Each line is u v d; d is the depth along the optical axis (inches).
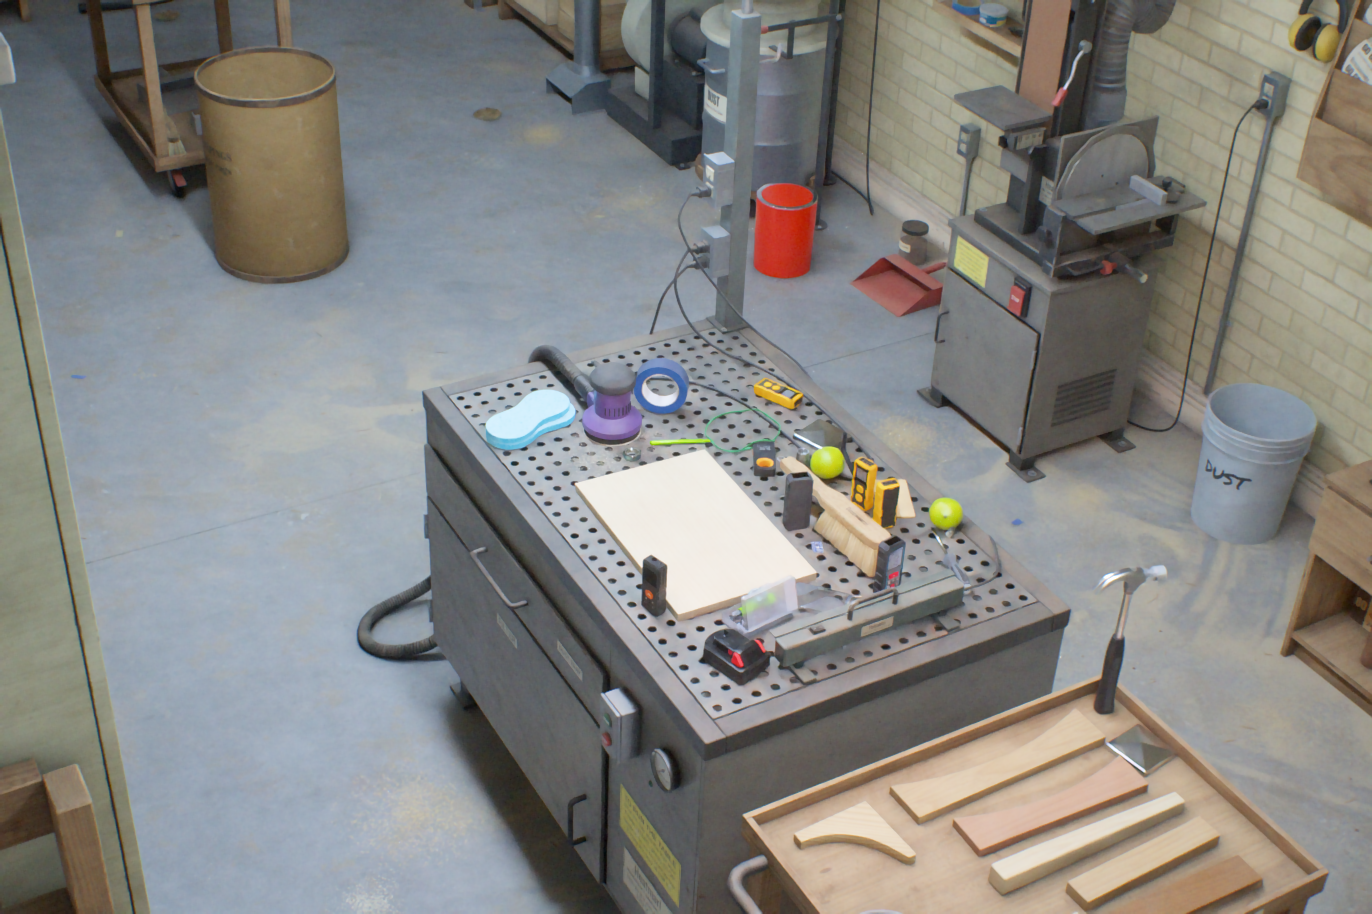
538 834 159.31
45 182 261.25
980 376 210.28
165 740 167.22
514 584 145.95
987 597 135.16
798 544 139.70
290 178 231.60
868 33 259.08
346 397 216.93
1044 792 123.31
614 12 295.96
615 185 267.84
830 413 155.48
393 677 175.68
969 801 122.09
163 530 193.72
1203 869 118.00
